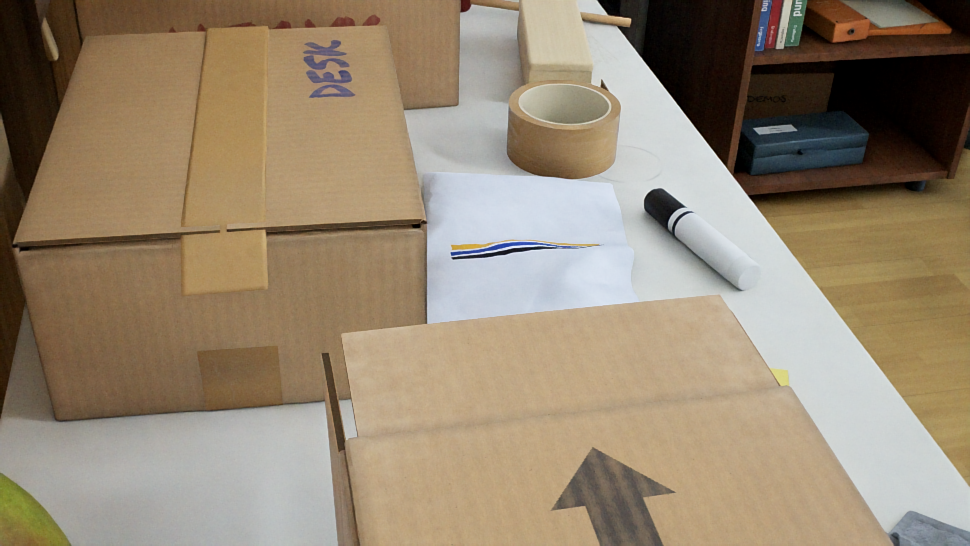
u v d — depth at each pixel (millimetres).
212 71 810
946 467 687
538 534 422
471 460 452
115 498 645
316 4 983
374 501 432
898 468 685
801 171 2367
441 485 440
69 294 643
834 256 2229
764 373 503
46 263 629
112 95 776
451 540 418
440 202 897
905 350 1984
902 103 2542
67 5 1474
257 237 641
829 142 2348
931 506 659
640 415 478
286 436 692
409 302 684
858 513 434
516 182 925
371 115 762
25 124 1161
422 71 1044
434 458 453
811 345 784
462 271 832
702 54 2328
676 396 489
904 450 698
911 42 2241
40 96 1149
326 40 864
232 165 698
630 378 498
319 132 739
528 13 1148
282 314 674
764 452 461
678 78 2475
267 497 650
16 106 1149
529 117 955
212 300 660
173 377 688
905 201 2417
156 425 697
